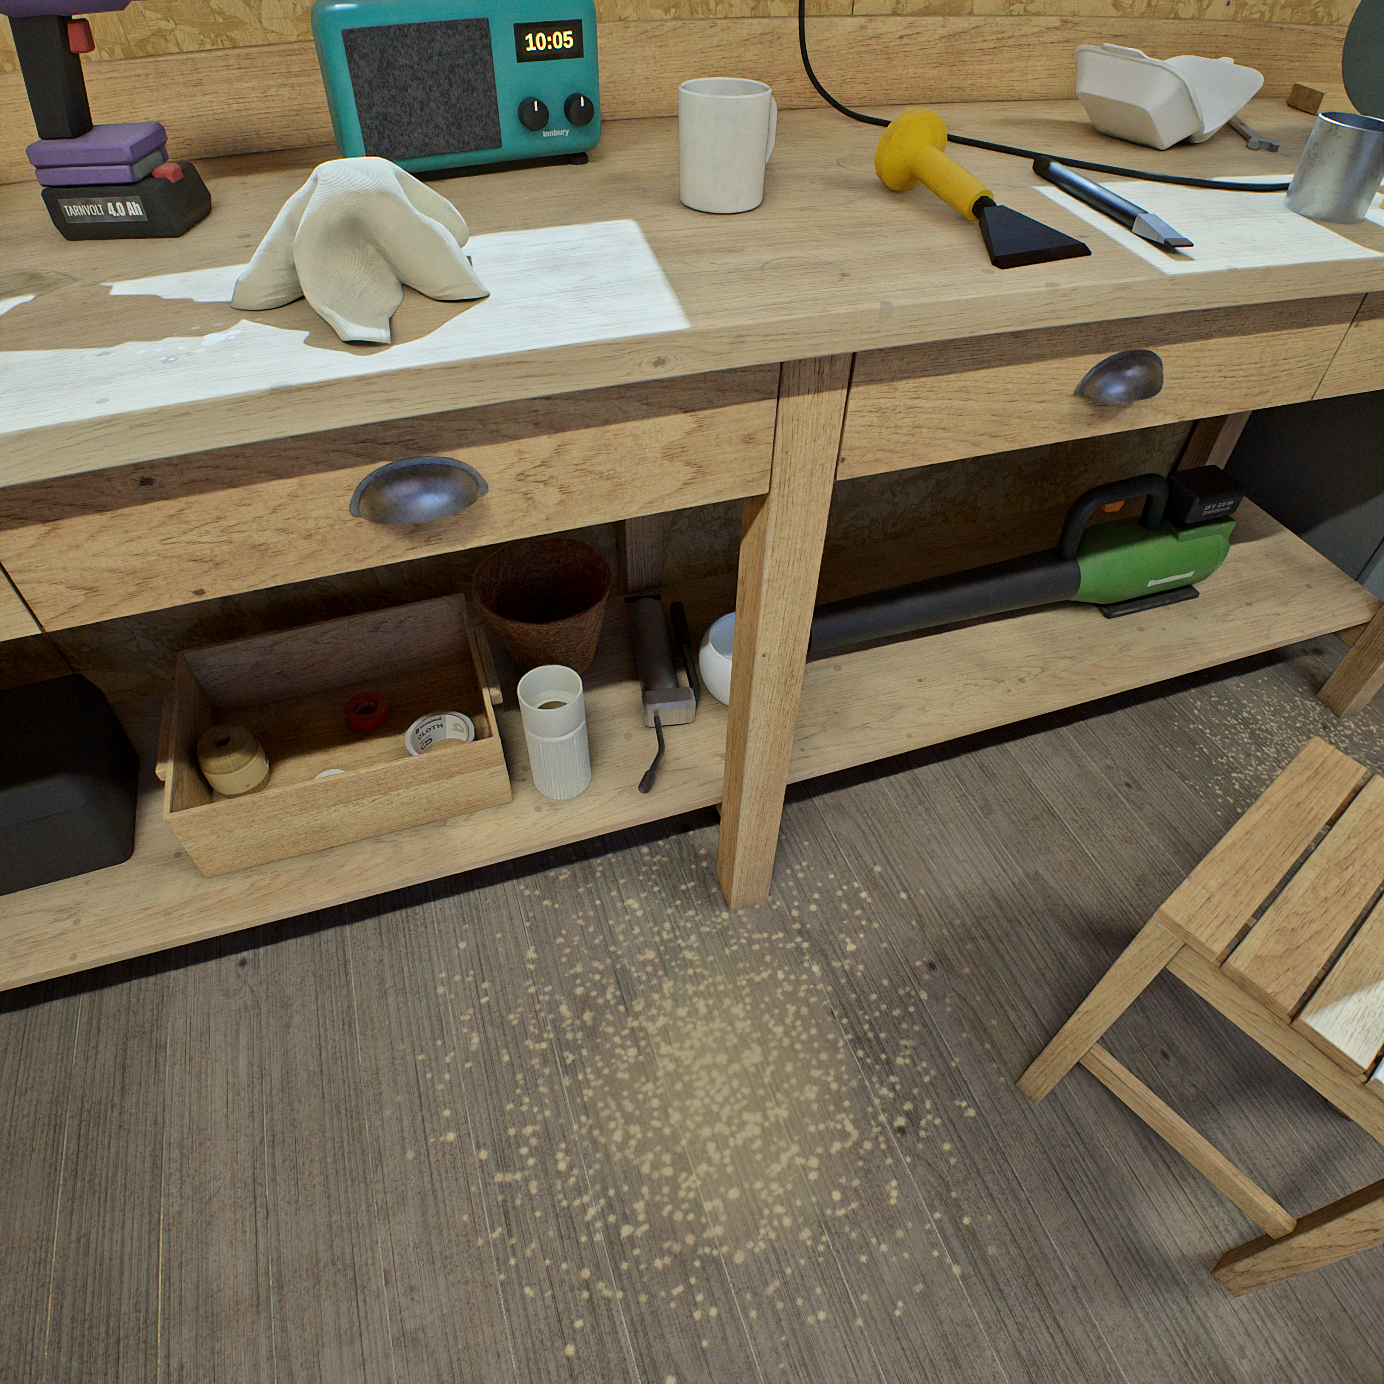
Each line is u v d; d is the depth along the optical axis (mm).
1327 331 849
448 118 789
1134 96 920
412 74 753
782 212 781
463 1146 1053
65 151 676
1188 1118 1082
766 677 938
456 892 1303
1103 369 781
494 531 698
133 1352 888
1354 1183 1022
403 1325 919
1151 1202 1013
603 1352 907
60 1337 893
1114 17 1117
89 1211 984
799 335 631
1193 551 1397
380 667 1304
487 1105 1088
